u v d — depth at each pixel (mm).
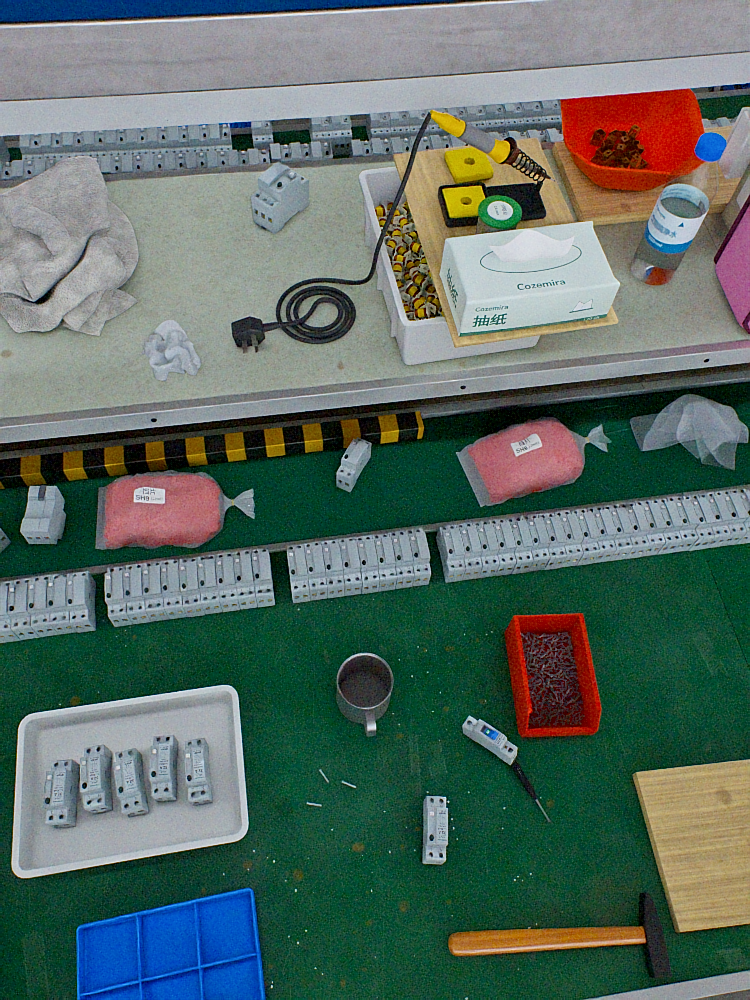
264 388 1089
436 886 1127
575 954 1097
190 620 1290
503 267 987
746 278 1125
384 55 195
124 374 1090
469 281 974
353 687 1246
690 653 1299
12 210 1153
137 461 1380
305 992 1064
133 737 1199
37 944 1078
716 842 1152
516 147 1032
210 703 1221
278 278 1180
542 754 1215
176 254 1193
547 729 1195
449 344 1090
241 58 190
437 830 1096
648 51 206
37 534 1285
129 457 1382
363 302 1166
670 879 1128
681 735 1238
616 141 1313
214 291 1164
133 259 1179
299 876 1126
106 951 1073
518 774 1192
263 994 1036
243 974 1067
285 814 1162
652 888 1138
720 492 1385
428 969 1081
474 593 1331
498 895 1125
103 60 186
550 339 1148
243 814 1117
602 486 1436
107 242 1136
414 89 1004
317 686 1249
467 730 1189
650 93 1313
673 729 1241
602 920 1117
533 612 1320
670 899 1117
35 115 959
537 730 1194
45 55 183
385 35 191
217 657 1264
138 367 1096
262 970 1069
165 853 1093
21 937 1081
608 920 1117
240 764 1147
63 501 1348
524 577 1348
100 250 1085
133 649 1264
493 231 1035
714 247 1243
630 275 1210
